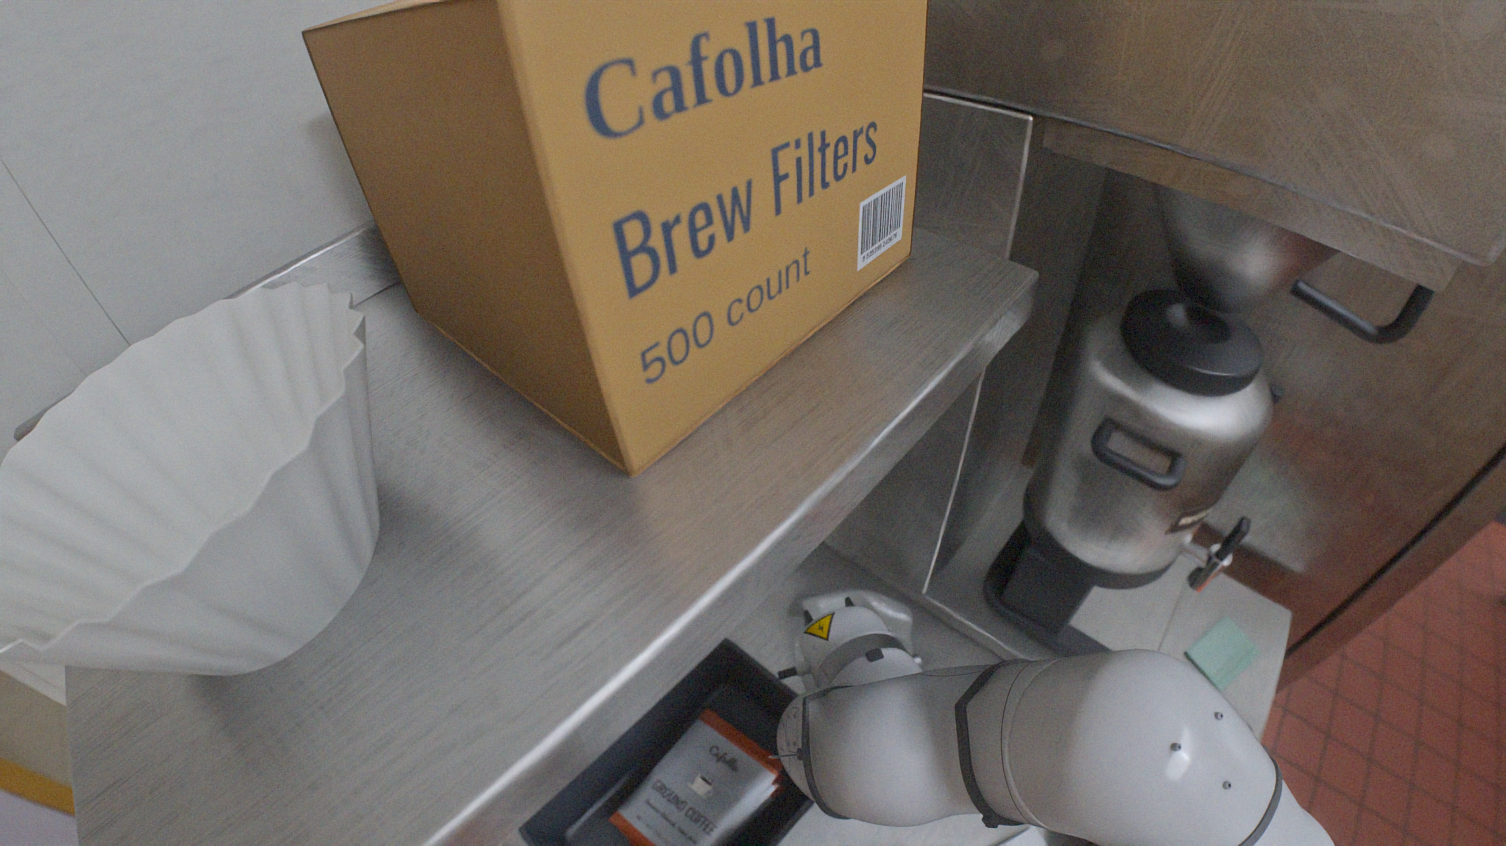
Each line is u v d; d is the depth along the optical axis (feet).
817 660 1.501
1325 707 4.338
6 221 0.551
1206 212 1.141
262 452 0.689
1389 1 0.596
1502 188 0.599
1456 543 1.695
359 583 0.585
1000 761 0.740
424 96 0.494
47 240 0.605
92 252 0.667
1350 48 0.672
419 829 0.406
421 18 0.422
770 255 0.688
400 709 0.483
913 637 2.468
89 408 0.528
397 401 0.808
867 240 0.854
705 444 0.706
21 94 0.511
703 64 0.494
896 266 0.963
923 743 0.886
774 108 0.584
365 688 0.497
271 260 0.901
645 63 0.450
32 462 0.464
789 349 0.820
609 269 0.521
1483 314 1.338
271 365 0.663
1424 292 1.013
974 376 0.882
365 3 0.819
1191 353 1.438
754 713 2.274
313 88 0.827
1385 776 3.753
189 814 0.395
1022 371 2.035
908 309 0.876
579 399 0.651
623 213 0.506
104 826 0.374
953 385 0.820
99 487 0.526
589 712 0.488
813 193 0.697
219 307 0.626
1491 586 4.764
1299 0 0.689
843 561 2.777
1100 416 1.626
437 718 0.478
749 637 2.531
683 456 0.694
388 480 0.695
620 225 0.509
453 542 0.622
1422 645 4.512
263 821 0.399
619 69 0.435
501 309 0.660
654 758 2.158
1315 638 2.393
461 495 0.671
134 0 0.569
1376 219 0.774
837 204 0.750
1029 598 2.231
